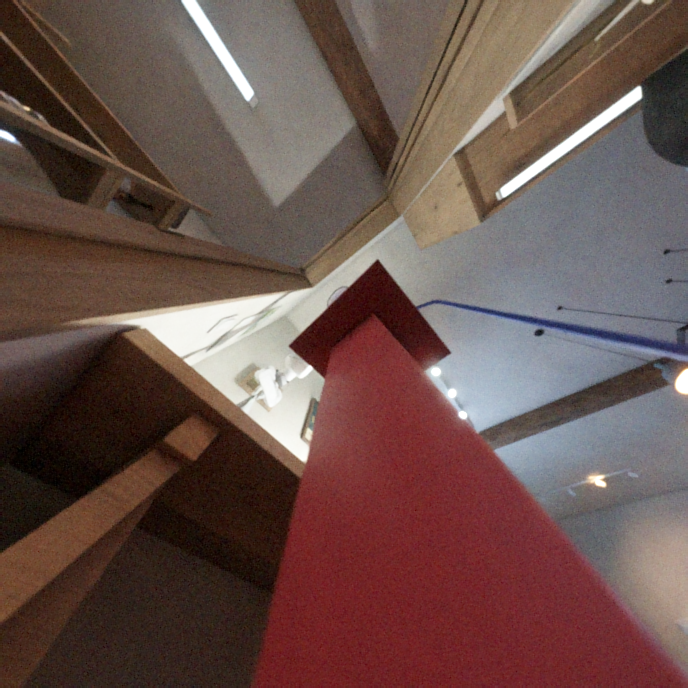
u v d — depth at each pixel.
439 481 0.051
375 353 0.149
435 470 0.054
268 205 1.700
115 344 0.254
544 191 1.575
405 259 1.830
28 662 0.138
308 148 1.530
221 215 1.747
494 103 0.499
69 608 0.160
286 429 1.108
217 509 0.415
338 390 0.149
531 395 2.403
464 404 2.507
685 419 2.449
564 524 3.390
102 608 0.382
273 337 1.610
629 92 0.632
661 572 2.607
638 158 1.469
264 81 1.389
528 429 2.379
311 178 1.608
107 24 1.311
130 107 1.478
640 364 2.166
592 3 0.341
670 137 0.329
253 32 1.297
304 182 1.621
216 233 1.810
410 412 0.077
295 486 0.368
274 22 1.276
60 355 0.216
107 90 1.445
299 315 2.106
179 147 1.563
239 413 0.327
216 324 0.528
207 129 1.510
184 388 0.280
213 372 0.917
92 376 0.278
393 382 0.101
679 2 0.556
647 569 2.677
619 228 1.656
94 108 0.875
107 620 0.380
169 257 0.340
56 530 0.163
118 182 0.752
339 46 1.192
